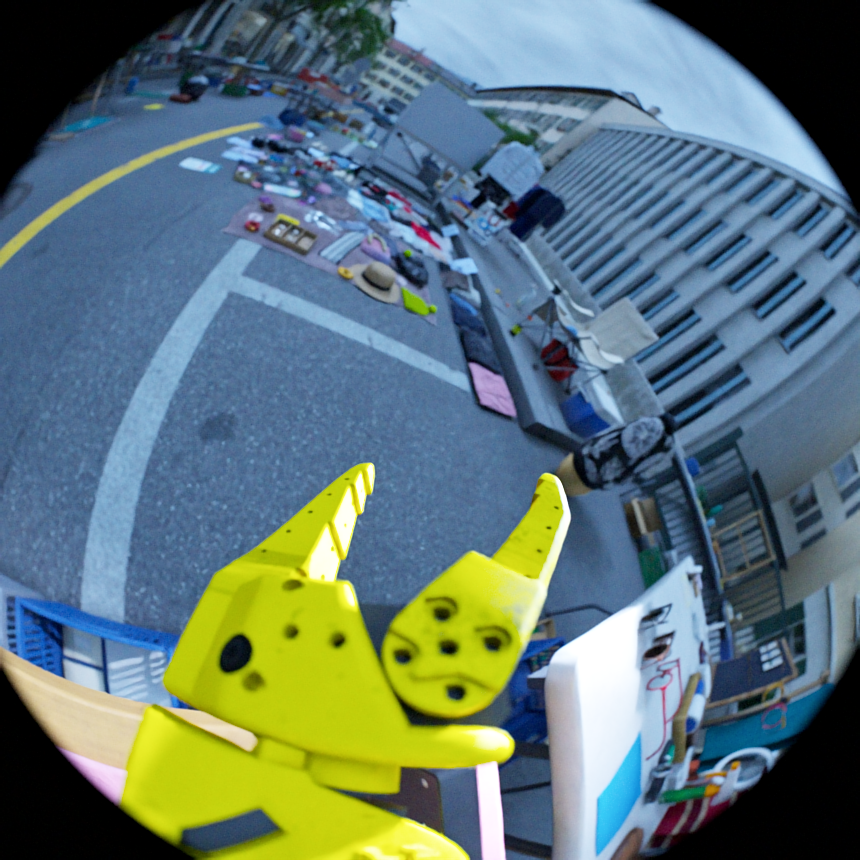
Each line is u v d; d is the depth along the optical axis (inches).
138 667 13.57
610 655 10.00
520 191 125.76
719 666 22.16
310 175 79.29
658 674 12.26
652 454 55.97
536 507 3.46
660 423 50.89
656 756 8.20
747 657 18.90
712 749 10.23
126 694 11.08
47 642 6.99
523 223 193.04
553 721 7.88
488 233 141.45
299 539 3.03
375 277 63.48
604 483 63.88
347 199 84.88
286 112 98.65
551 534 3.04
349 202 83.07
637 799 5.46
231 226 46.64
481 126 112.30
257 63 89.65
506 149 107.67
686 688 14.52
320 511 3.49
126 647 13.82
